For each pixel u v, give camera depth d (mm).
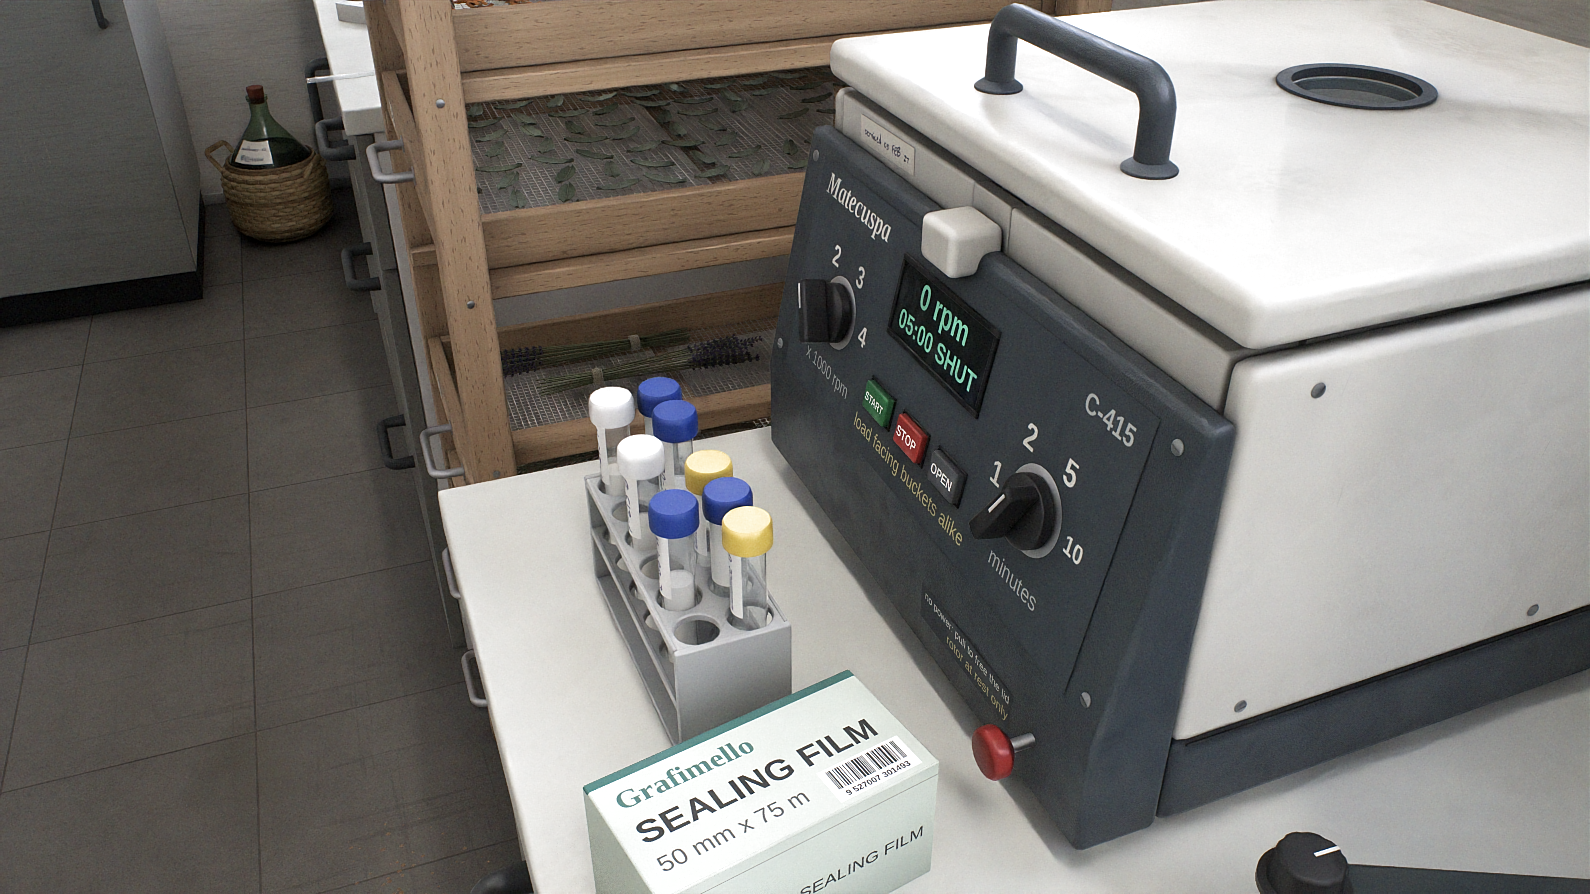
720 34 981
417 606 2102
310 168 3277
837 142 682
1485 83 618
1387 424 465
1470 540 524
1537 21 858
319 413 2626
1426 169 515
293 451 2503
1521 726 615
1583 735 610
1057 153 528
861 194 654
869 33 1022
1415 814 568
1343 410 452
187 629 2053
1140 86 495
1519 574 552
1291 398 438
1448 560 525
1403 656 549
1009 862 546
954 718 619
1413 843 555
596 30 946
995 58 592
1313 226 463
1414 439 476
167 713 1892
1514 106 587
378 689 1936
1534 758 597
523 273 1005
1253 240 451
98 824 1715
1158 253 454
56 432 2562
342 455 2491
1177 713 510
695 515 558
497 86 924
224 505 2347
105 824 1715
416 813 1731
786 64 994
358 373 2769
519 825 573
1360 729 565
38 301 2950
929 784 510
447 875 1644
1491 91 606
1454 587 537
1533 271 454
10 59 2623
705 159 1210
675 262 1045
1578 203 484
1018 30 567
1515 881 491
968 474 571
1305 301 418
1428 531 509
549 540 741
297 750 1829
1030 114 571
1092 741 498
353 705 1907
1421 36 692
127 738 1849
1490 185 500
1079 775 511
